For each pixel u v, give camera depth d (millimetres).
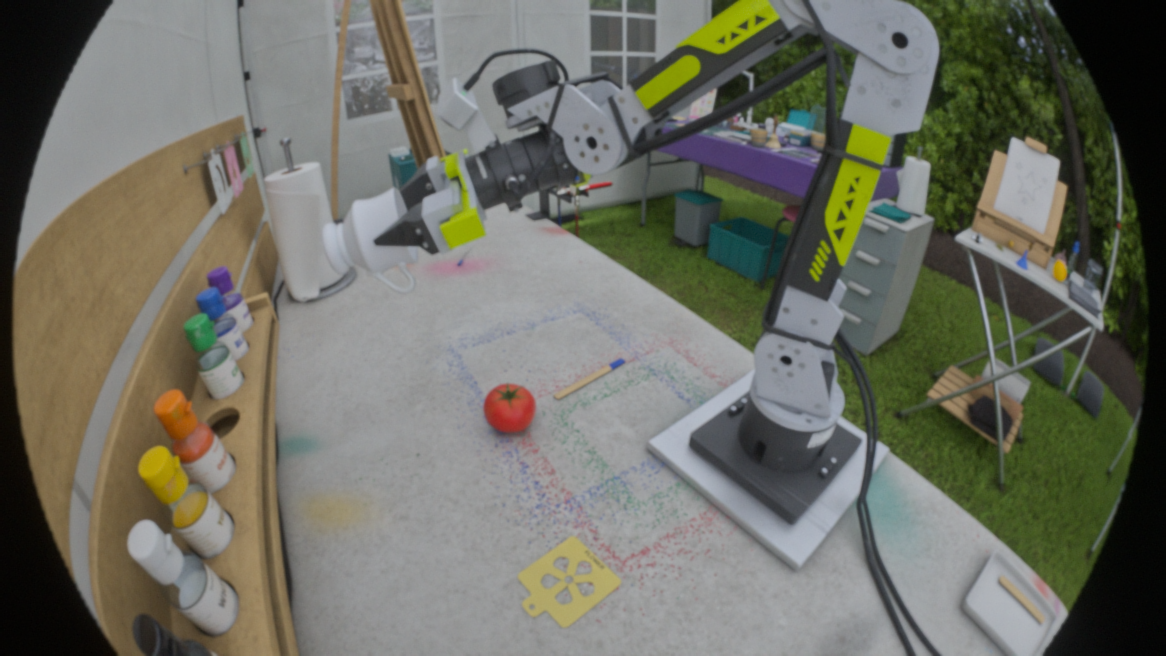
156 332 273
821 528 356
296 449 462
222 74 1211
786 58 3831
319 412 517
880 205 1614
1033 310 2081
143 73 512
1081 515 806
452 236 347
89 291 171
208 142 497
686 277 2422
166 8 550
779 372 365
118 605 98
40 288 104
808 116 2301
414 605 320
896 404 1513
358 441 478
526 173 397
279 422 498
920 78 206
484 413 478
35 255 95
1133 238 1101
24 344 78
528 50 367
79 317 154
